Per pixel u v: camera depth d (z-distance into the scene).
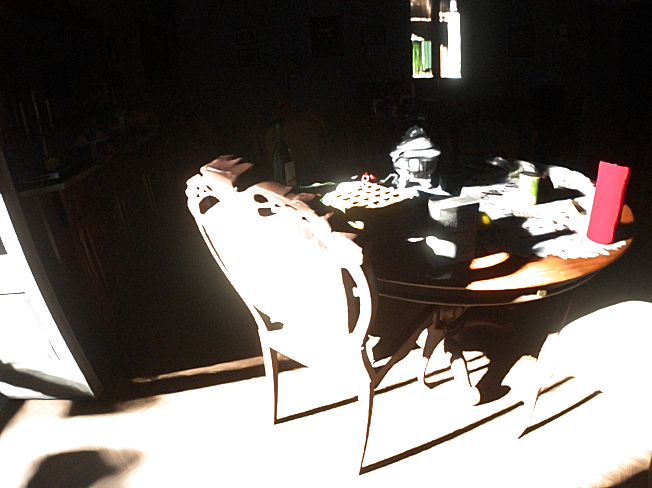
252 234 0.758
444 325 1.267
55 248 1.518
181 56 4.950
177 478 1.068
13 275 1.074
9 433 1.174
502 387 1.359
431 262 0.825
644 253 2.161
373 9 5.006
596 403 1.179
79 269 1.581
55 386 1.313
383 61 5.364
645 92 6.599
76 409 1.322
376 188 1.031
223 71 5.139
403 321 1.110
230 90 5.273
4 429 1.191
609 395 1.197
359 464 1.063
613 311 0.975
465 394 1.273
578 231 0.921
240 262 0.885
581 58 3.772
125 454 1.141
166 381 1.516
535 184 1.079
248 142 5.645
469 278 0.765
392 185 1.372
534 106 4.630
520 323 1.710
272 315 1.011
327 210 0.631
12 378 1.272
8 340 1.191
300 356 1.085
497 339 1.628
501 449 1.096
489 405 1.287
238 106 5.392
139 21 3.355
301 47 5.139
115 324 1.761
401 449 1.162
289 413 1.350
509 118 5.079
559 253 0.821
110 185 1.895
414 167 1.208
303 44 5.124
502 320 1.646
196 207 0.878
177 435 1.245
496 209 1.106
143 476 1.062
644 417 1.071
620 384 0.803
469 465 1.062
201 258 2.630
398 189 1.325
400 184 1.321
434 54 5.391
